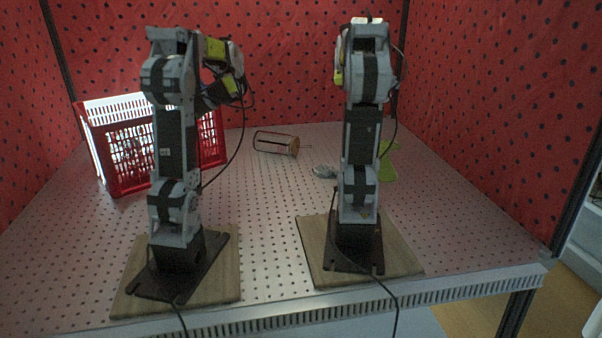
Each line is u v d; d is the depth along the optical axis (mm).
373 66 610
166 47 680
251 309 675
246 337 1254
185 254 697
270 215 935
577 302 1696
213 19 1265
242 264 776
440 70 1186
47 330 631
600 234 1852
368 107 671
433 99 1245
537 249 819
